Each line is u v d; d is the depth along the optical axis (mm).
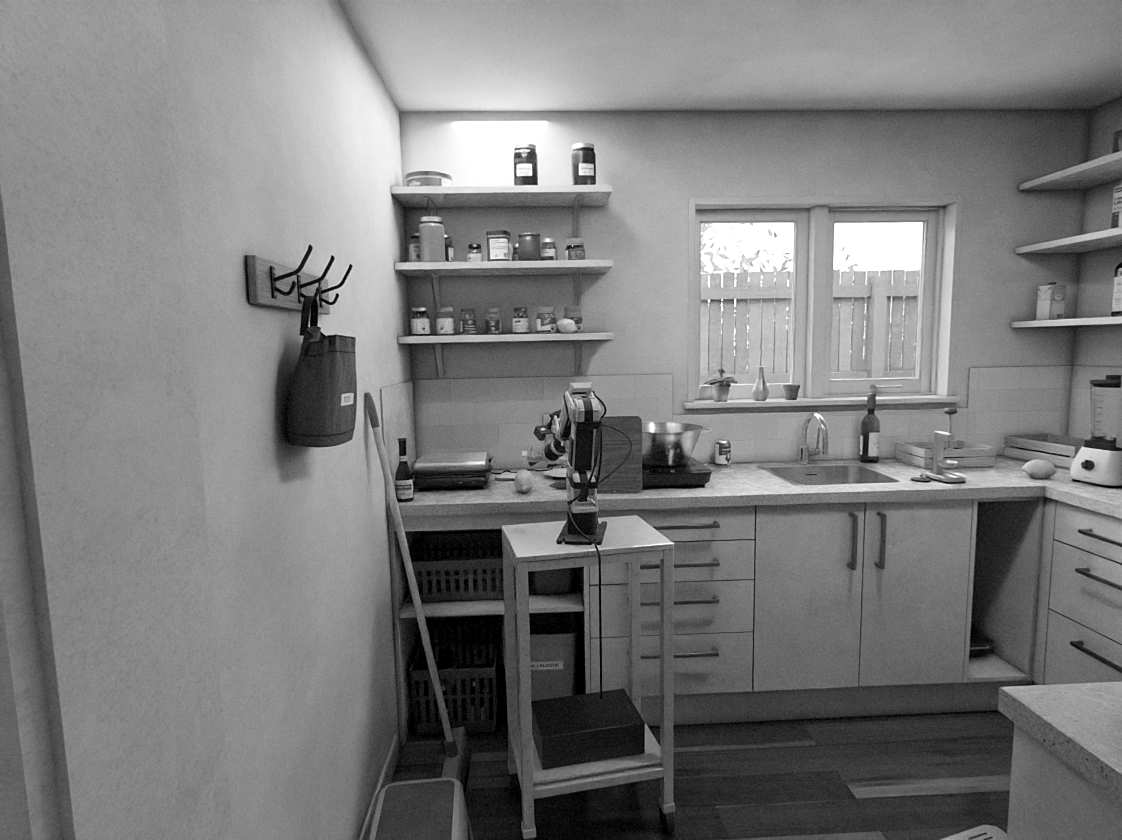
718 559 2301
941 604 2361
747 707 2426
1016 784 974
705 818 1944
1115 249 2660
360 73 2003
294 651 1333
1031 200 2791
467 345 2748
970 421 2883
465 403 2768
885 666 2379
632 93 2484
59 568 310
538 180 2684
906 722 2411
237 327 1107
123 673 356
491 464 2413
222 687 1022
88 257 336
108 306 351
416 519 2233
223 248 1062
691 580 2305
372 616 1986
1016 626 2460
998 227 2798
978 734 2330
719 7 1860
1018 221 2799
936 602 2359
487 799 2044
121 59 368
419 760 2244
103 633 340
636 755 1904
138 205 380
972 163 2761
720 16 1911
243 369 1126
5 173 283
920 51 2170
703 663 2344
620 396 2796
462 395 2763
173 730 404
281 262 1314
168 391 407
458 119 2641
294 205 1397
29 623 299
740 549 2301
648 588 2301
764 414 2835
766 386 2822
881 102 2629
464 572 2542
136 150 380
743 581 2315
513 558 1775
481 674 2358
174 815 402
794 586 2326
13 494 292
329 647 1562
